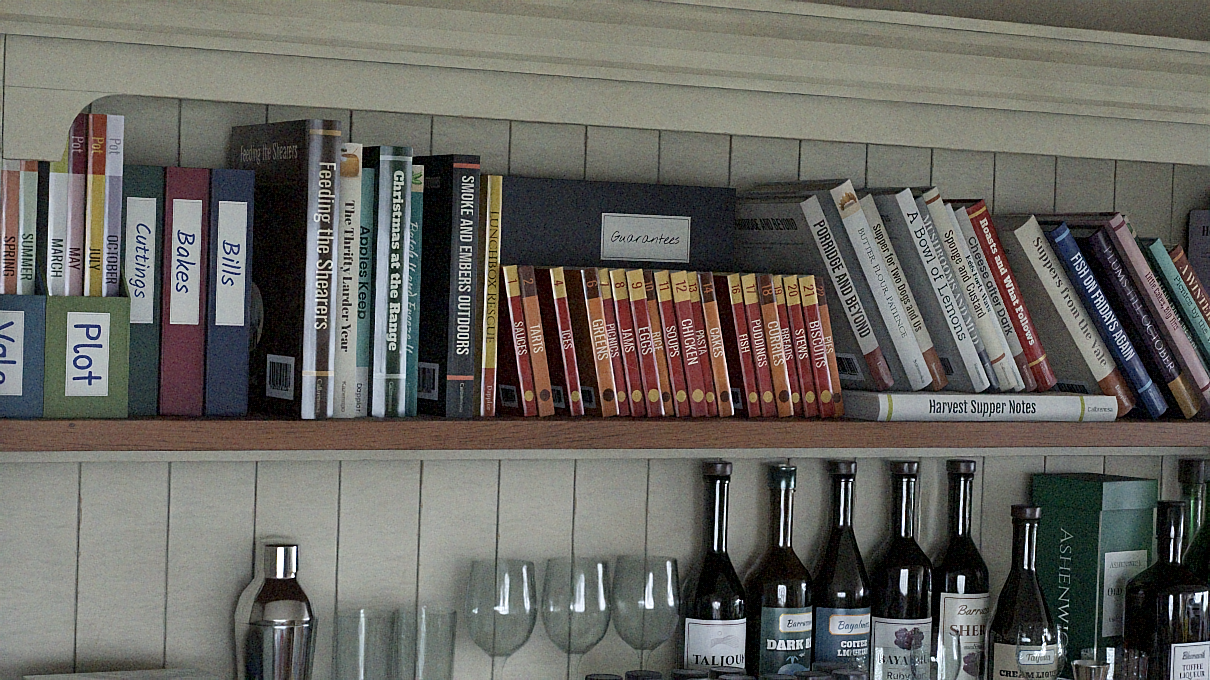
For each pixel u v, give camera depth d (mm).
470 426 2426
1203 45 2731
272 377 2438
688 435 2543
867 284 2722
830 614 2866
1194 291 2918
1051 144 2718
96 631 2527
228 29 2254
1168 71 2748
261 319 2466
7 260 2245
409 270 2463
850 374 2752
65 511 2508
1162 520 2933
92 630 2525
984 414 2730
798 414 2676
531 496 2755
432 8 2329
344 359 2401
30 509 2491
